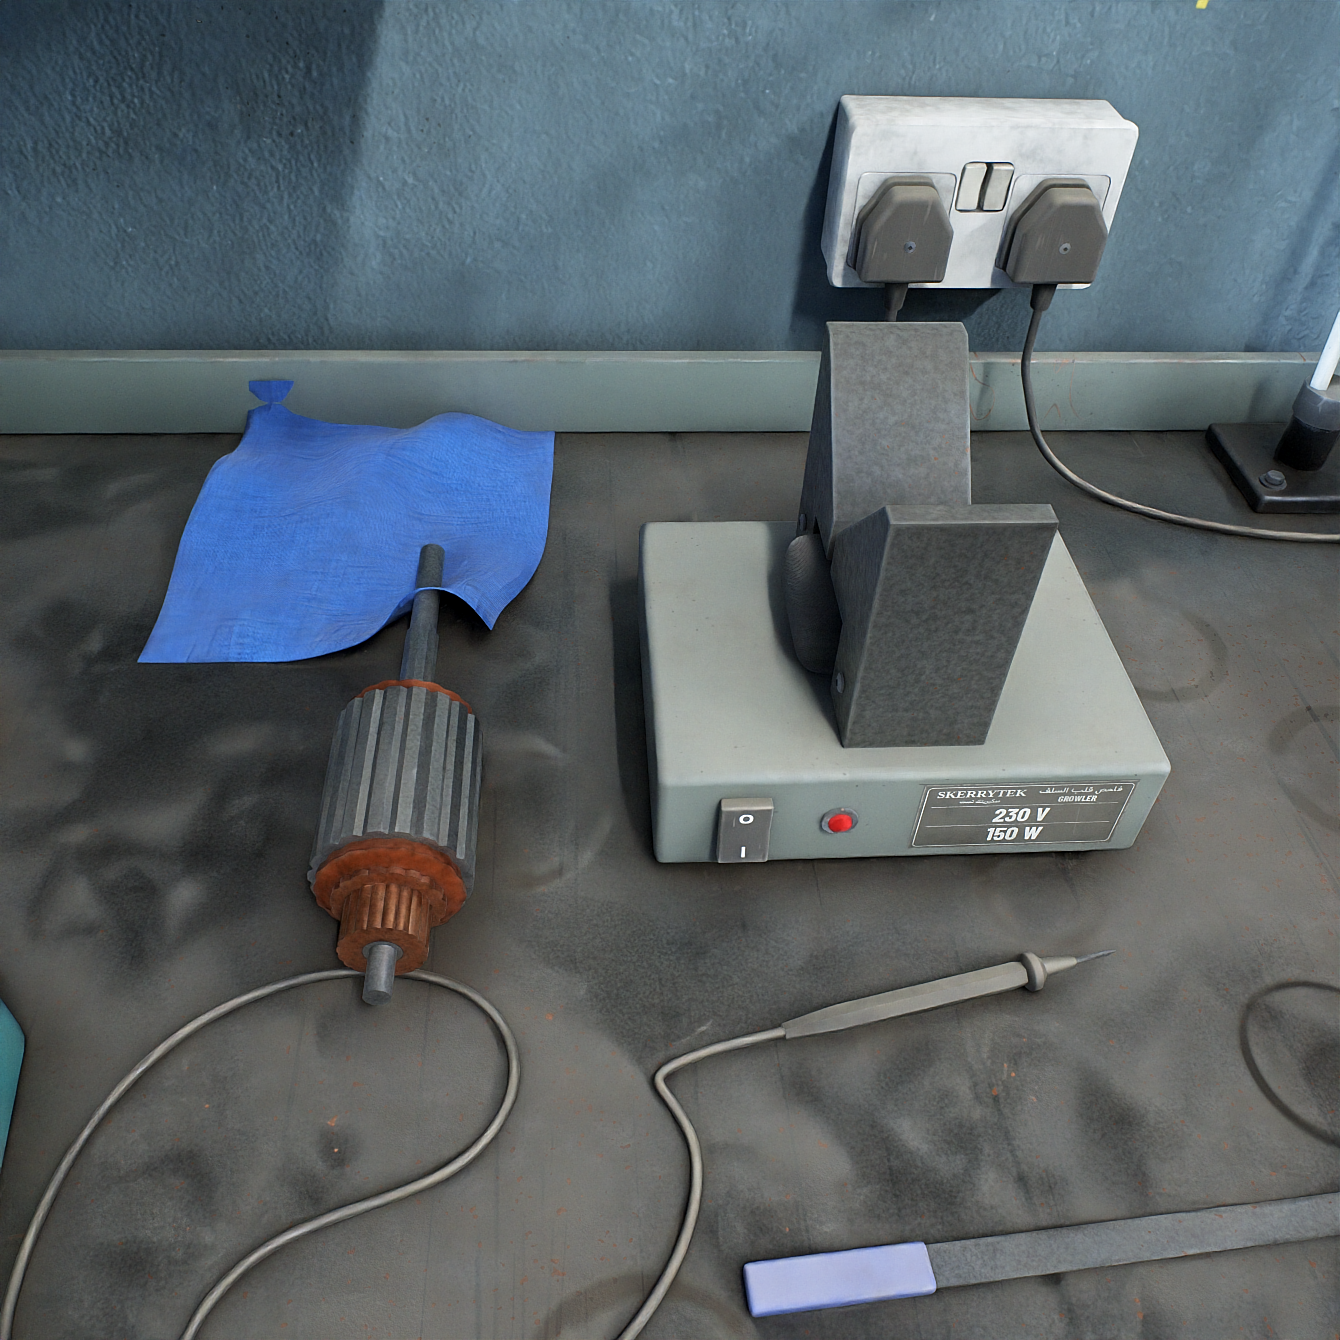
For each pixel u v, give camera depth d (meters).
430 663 0.516
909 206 0.575
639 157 0.619
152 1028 0.426
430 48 0.576
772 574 0.525
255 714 0.537
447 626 0.583
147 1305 0.361
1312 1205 0.394
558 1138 0.403
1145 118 0.622
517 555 0.620
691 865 0.486
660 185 0.630
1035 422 0.671
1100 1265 0.377
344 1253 0.374
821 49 0.588
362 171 0.615
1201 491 0.691
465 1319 0.362
